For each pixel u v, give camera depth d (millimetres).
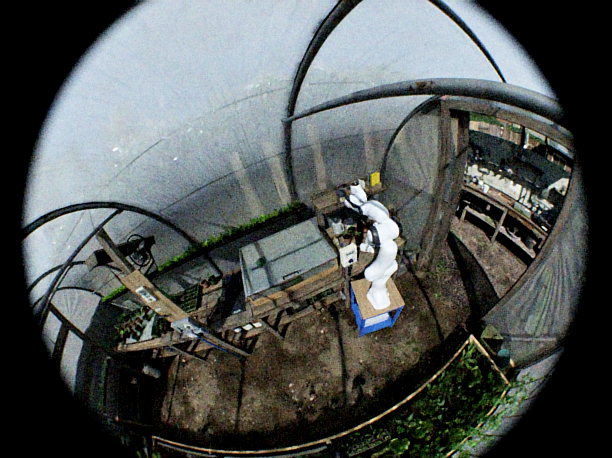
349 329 1576
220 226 1523
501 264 1301
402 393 865
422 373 940
